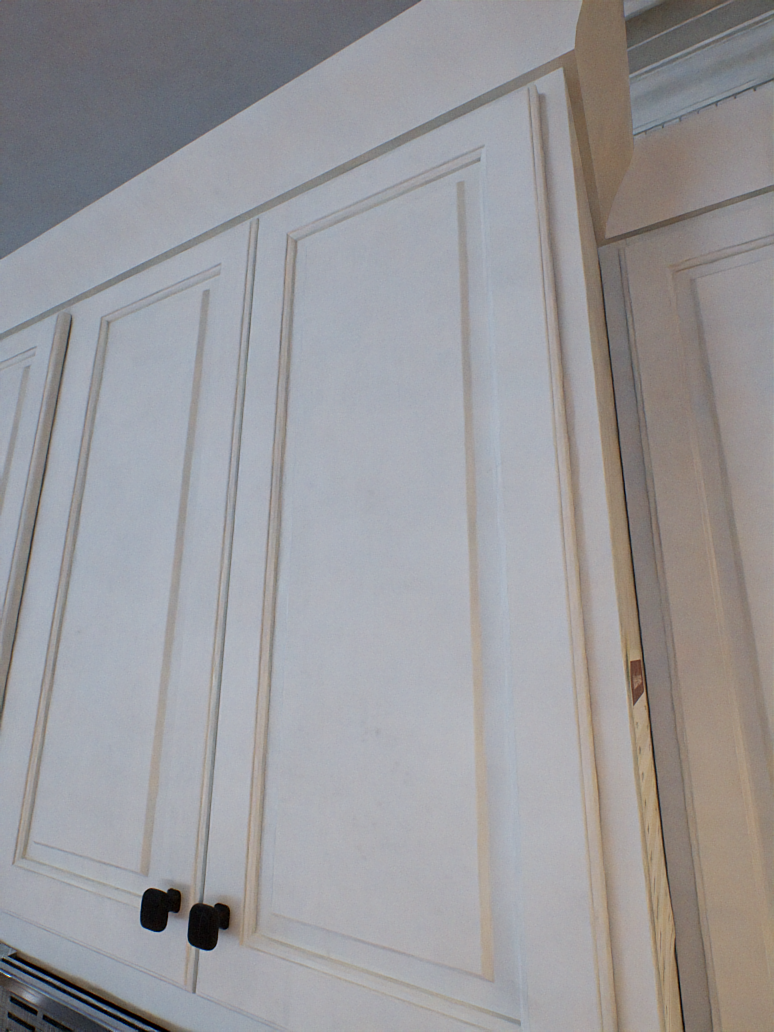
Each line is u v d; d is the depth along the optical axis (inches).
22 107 44.97
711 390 25.28
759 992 19.74
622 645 15.46
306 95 25.02
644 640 24.85
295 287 25.05
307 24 38.84
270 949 17.78
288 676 19.80
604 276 29.84
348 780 17.72
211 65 41.62
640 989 13.47
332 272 23.53
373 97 24.14
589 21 20.98
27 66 41.80
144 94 43.83
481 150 21.18
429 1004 15.09
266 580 21.44
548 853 14.40
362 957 16.55
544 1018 13.61
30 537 31.58
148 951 19.95
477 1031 14.25
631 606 21.69
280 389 23.56
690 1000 21.22
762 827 21.06
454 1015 14.71
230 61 41.32
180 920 19.58
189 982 18.97
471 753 16.01
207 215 29.47
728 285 25.88
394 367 20.70
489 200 20.26
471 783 15.82
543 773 14.90
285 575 21.36
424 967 15.58
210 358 26.86
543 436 17.12
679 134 27.14
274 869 18.28
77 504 29.26
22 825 25.24
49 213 55.91
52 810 24.34
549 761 14.90
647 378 26.66
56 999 21.06
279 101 25.66
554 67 21.07
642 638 24.90
